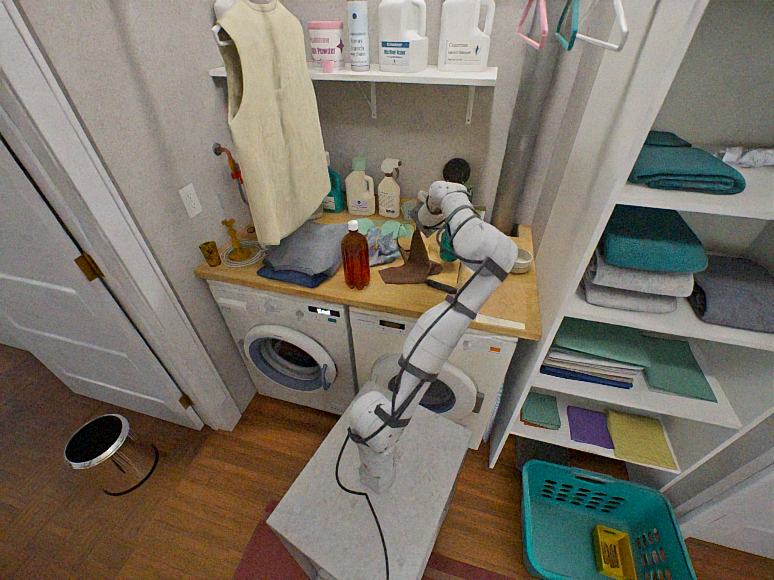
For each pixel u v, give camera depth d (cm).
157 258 115.7
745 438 101.9
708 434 113.6
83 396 189.7
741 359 105.7
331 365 144.9
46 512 145.6
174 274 123.3
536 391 149.4
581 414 139.1
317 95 145.1
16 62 73.4
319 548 77.2
